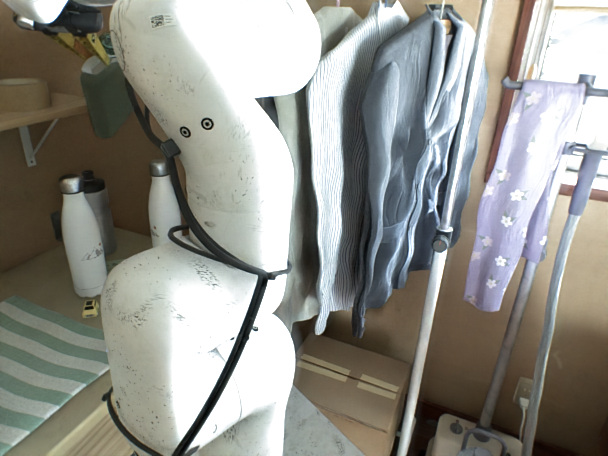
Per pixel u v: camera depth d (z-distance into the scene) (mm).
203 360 398
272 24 347
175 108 293
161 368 320
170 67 282
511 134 898
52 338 836
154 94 296
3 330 852
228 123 296
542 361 1099
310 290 1239
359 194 1100
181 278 327
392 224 1041
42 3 530
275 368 432
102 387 746
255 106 307
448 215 1068
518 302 1136
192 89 285
